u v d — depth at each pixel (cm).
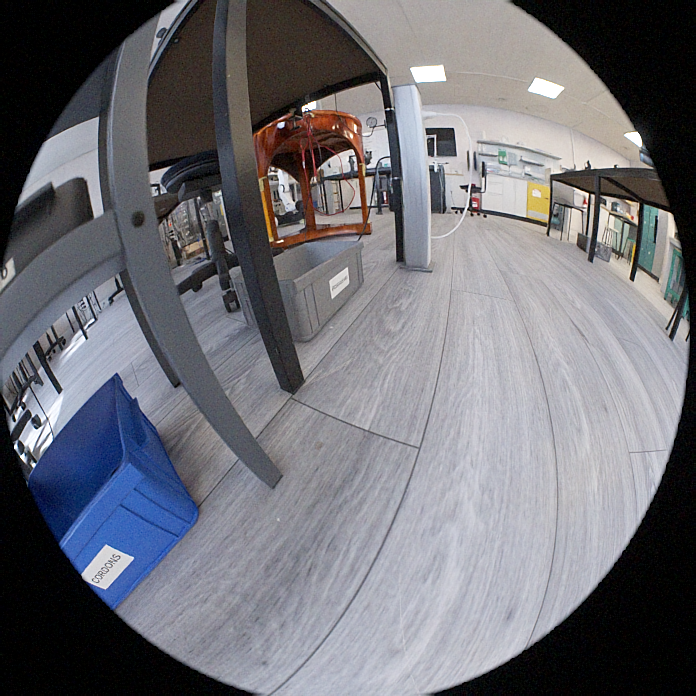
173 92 22.2
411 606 7.5
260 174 98.7
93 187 110.8
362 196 121.9
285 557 12.4
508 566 7.3
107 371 39.7
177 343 9.3
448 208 309.1
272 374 34.2
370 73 40.9
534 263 70.0
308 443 23.4
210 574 9.3
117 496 6.5
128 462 8.4
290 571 11.3
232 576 9.8
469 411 23.3
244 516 15.7
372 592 9.3
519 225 215.4
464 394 25.6
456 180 350.8
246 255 20.1
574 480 10.0
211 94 33.3
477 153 315.8
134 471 8.6
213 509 15.8
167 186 44.4
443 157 363.3
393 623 6.4
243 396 30.5
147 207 6.2
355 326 43.2
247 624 5.7
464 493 15.3
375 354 35.4
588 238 97.6
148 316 7.6
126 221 5.4
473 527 12.2
